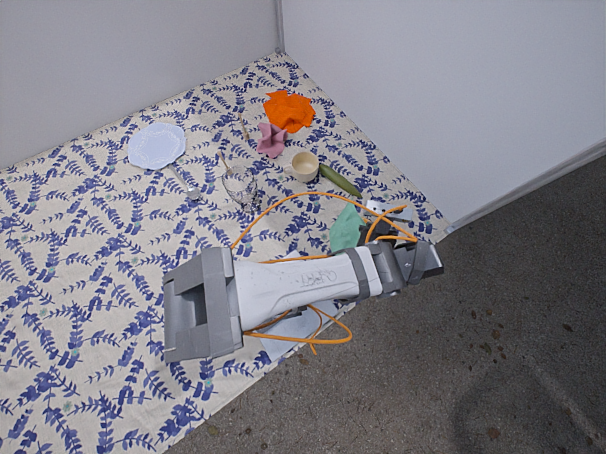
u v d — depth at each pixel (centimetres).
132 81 76.5
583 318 145.3
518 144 44.1
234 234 67.8
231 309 23.0
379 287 28.1
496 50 39.5
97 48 65.5
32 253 65.2
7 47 56.3
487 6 37.5
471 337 140.5
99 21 61.6
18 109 66.1
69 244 66.3
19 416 51.8
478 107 46.5
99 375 54.8
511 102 41.6
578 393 130.9
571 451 121.5
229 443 121.4
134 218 69.4
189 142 79.8
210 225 68.8
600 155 34.4
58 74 65.2
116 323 58.9
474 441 122.6
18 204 70.7
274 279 22.4
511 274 154.9
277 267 23.4
